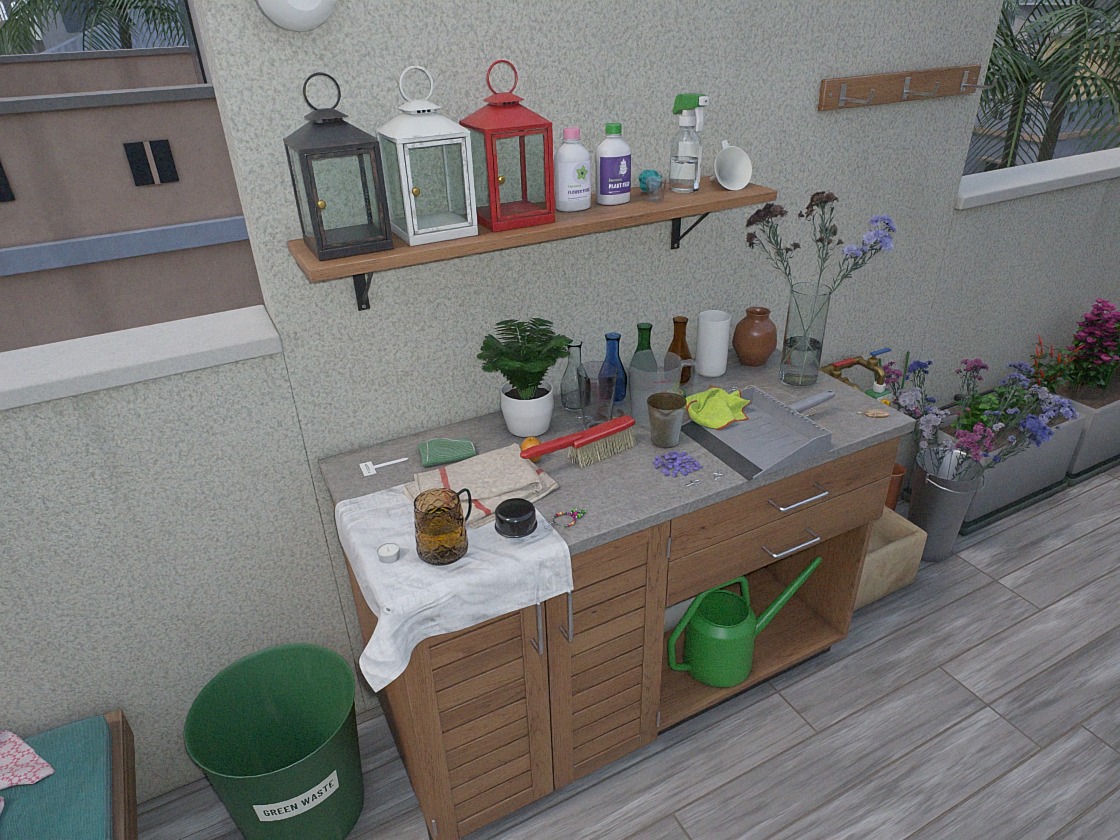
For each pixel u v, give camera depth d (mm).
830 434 1556
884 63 1869
